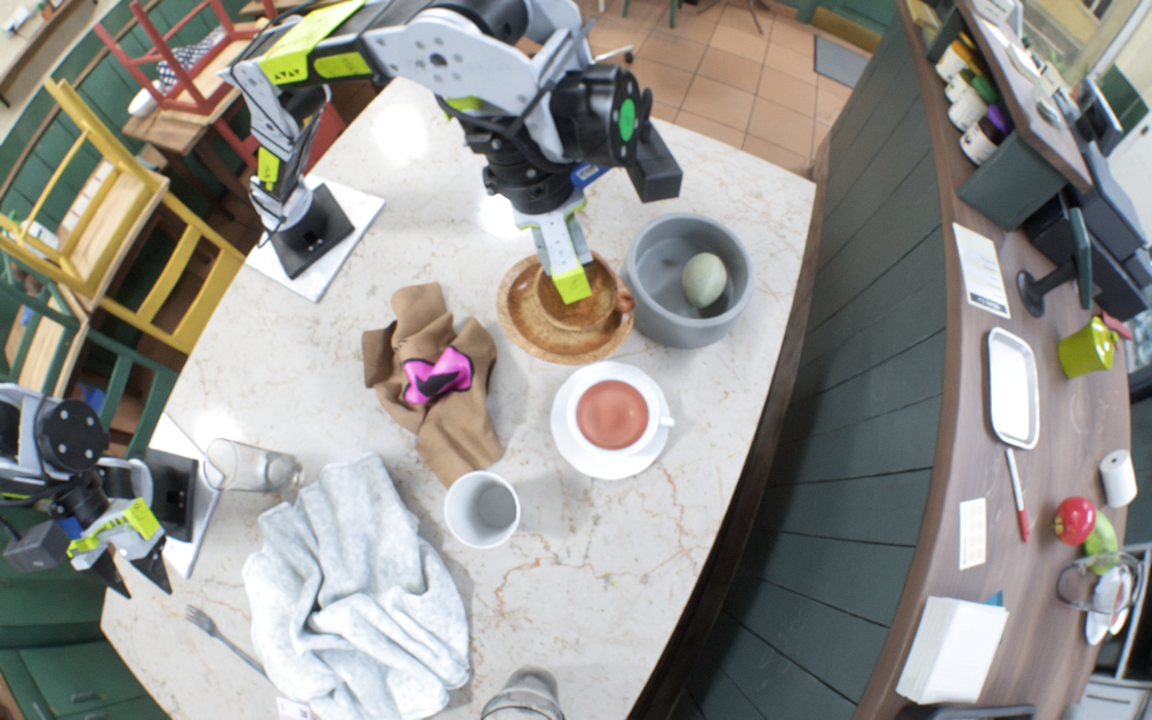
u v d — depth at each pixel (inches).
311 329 23.82
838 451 28.77
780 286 24.31
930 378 20.58
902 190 30.05
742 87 73.90
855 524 22.72
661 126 28.70
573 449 20.89
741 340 23.21
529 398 22.32
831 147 54.83
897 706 11.83
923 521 16.00
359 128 29.55
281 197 18.84
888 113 35.38
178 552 18.51
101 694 20.80
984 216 20.64
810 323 44.63
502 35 8.08
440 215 26.27
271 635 15.99
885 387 25.50
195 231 36.95
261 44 10.28
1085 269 12.99
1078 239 12.60
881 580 17.64
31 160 29.40
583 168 12.53
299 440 21.56
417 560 18.33
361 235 25.80
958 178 21.68
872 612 16.95
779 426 42.76
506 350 23.20
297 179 21.03
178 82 35.43
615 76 8.30
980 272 19.11
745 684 24.53
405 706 15.28
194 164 56.35
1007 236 20.17
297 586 18.40
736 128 69.61
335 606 16.07
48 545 5.51
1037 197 16.49
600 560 19.56
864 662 15.34
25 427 6.26
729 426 21.64
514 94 8.27
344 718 14.85
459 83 8.40
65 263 26.54
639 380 20.06
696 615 40.63
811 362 40.96
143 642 16.15
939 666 10.90
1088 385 16.36
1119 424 15.10
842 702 14.83
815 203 55.92
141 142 52.10
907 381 23.00
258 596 17.55
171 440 20.96
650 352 23.06
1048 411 16.05
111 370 50.91
